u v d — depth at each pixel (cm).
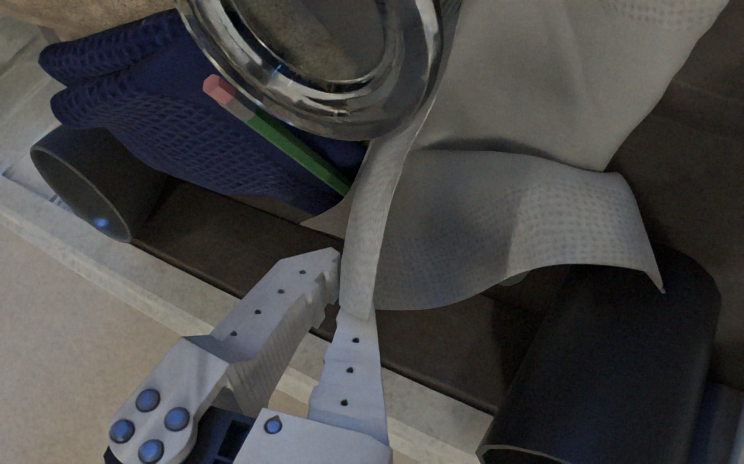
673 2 12.8
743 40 14.3
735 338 24.0
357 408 14.3
